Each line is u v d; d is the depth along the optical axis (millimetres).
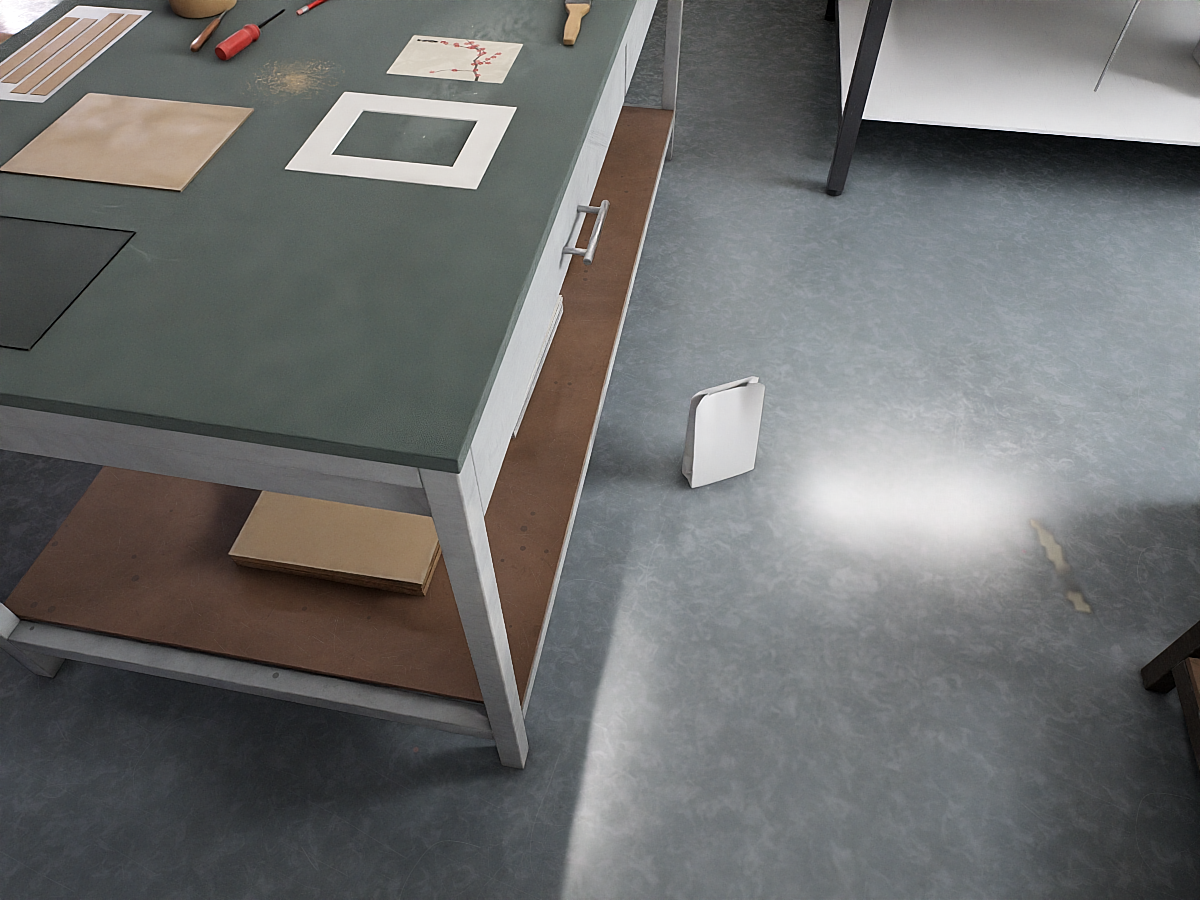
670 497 1775
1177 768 1403
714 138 2707
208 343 841
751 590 1628
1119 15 2737
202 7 1321
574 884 1295
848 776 1398
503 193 1009
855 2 2816
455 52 1249
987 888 1288
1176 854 1317
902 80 2464
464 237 953
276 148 1079
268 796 1384
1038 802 1369
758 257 2304
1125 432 1884
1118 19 2718
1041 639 1557
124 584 1452
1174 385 1977
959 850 1323
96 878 1305
